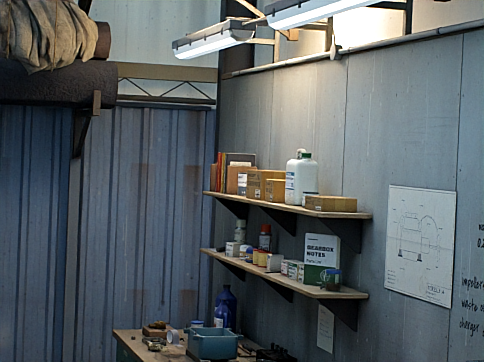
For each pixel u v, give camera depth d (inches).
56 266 283.83
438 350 160.63
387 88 181.76
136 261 289.33
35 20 231.13
